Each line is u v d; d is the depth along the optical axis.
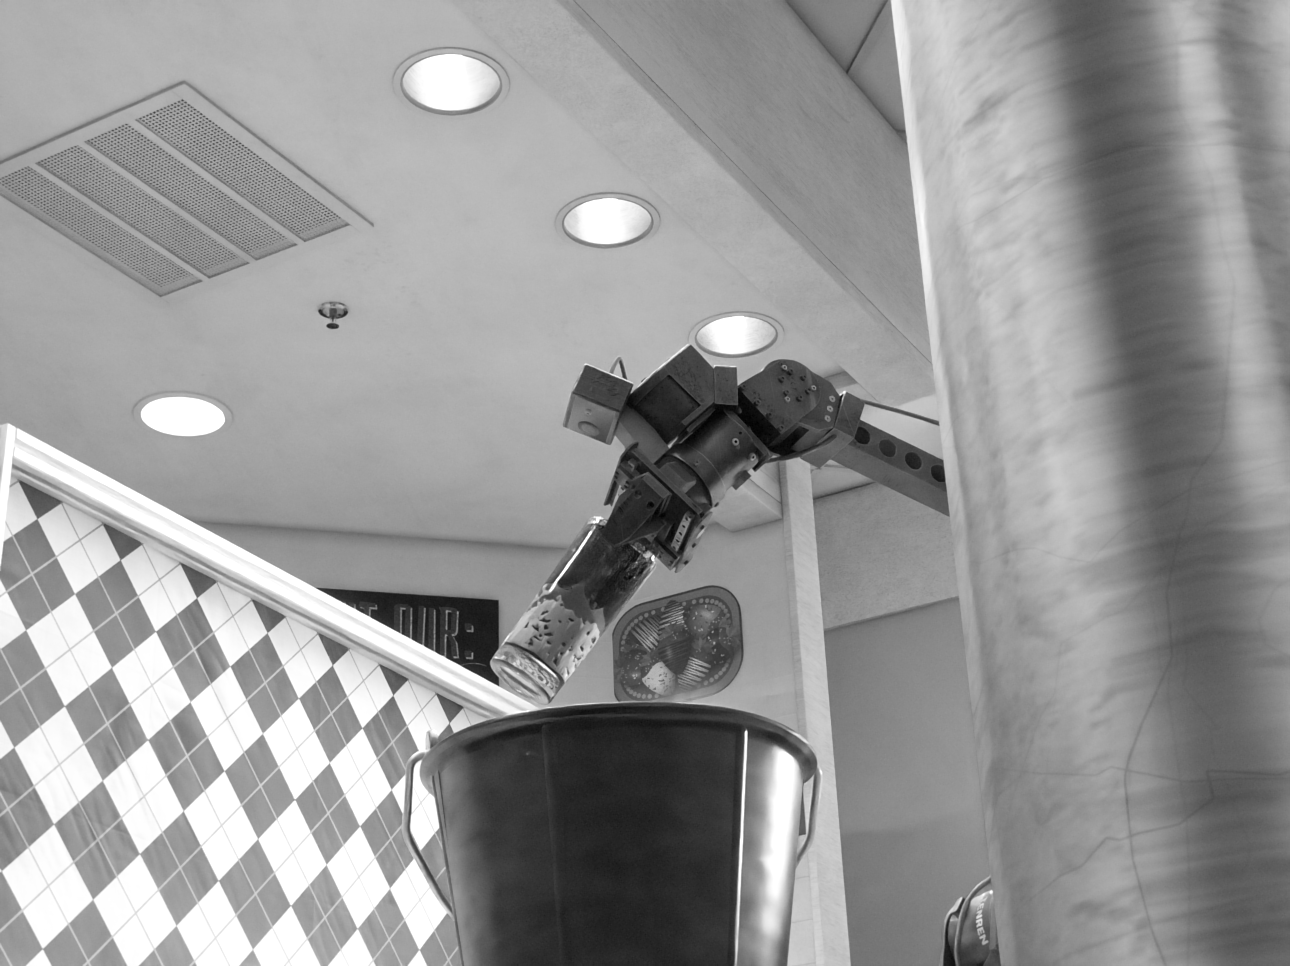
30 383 5.135
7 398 5.197
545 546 6.067
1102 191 0.205
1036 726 0.191
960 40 0.224
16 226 4.534
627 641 5.964
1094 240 0.203
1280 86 0.208
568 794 1.528
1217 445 0.190
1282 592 0.183
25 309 4.833
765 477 5.821
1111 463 0.193
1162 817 0.178
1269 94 0.207
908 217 5.344
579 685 5.905
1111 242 0.202
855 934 6.670
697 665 5.813
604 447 5.535
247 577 2.169
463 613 5.899
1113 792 0.182
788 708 5.617
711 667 5.787
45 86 4.110
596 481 5.710
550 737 1.542
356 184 4.438
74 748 1.928
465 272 4.757
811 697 5.638
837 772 6.919
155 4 3.905
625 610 6.011
